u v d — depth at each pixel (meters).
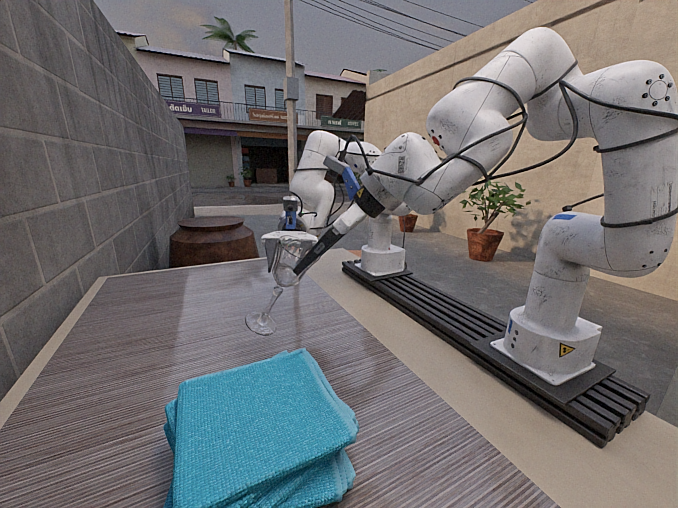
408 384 0.541
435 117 0.410
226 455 0.307
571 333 0.499
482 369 0.588
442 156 5.208
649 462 0.406
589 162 3.199
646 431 0.454
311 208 8.213
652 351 1.905
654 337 2.069
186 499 0.267
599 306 2.534
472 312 0.740
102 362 0.583
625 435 0.447
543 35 0.372
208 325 0.726
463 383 0.549
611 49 2.933
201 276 1.045
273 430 0.337
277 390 0.396
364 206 0.449
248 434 0.332
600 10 2.982
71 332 0.683
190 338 0.670
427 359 0.616
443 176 0.384
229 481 0.283
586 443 0.432
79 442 0.415
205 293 0.907
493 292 2.779
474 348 0.588
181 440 0.323
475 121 0.379
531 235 3.872
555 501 0.355
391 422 0.459
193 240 1.958
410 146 0.400
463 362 0.609
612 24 2.907
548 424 0.463
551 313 0.498
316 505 0.310
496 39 4.048
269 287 0.962
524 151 3.845
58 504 0.340
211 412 0.359
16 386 0.517
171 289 0.931
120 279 1.002
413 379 0.555
